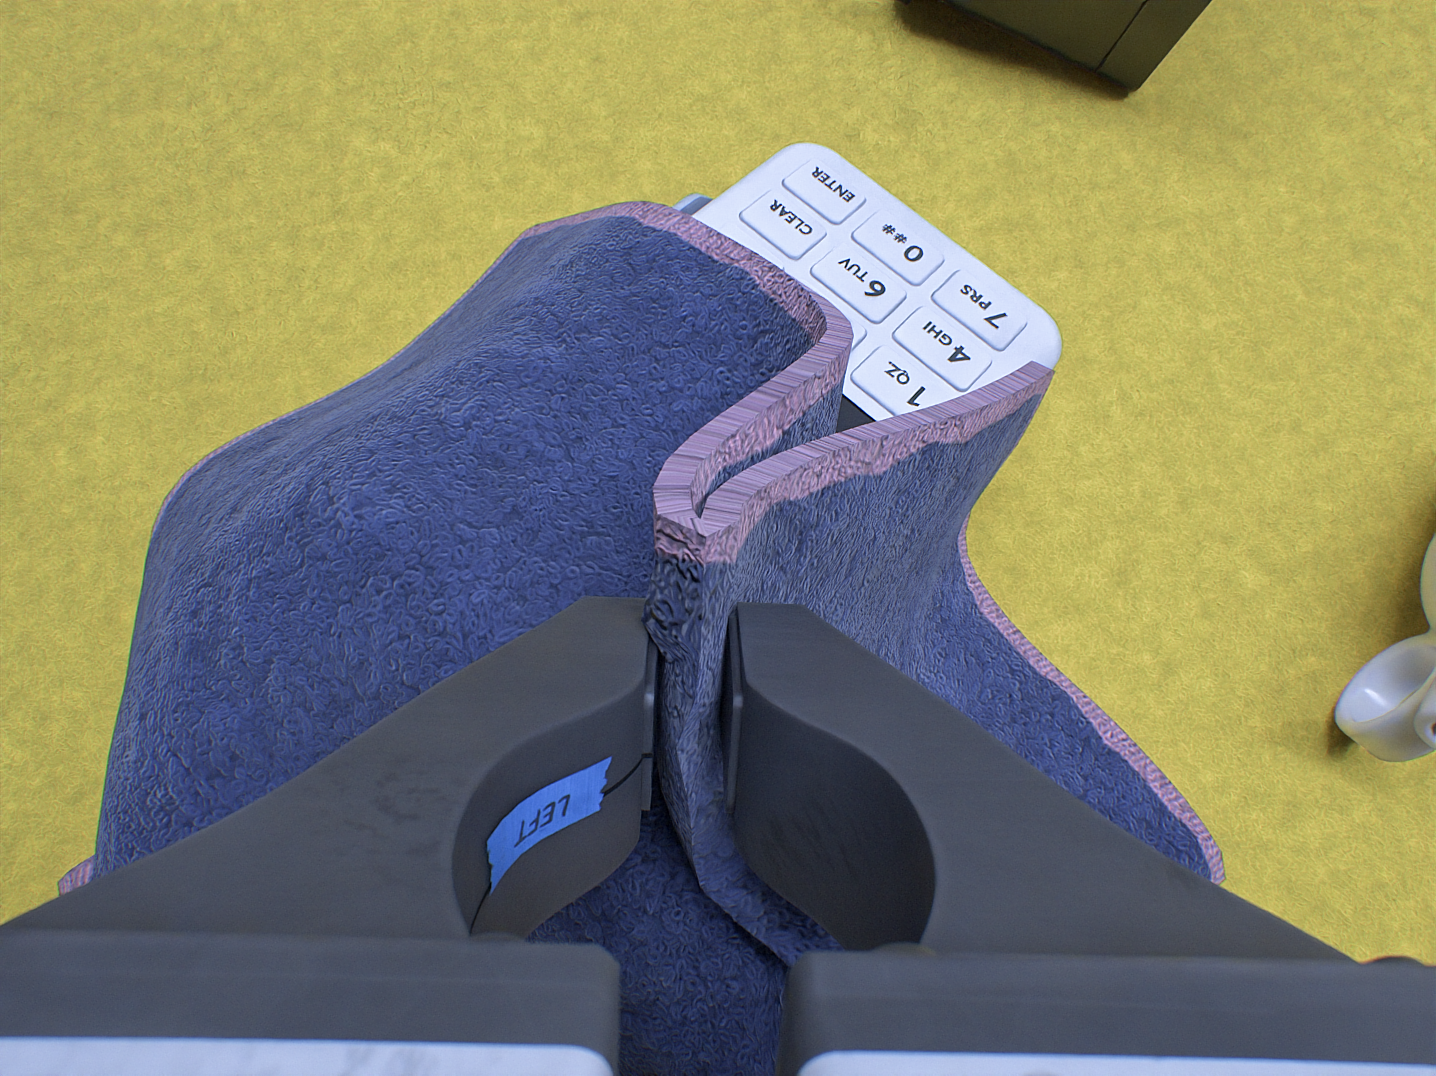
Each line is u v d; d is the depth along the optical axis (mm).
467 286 222
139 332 220
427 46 239
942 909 64
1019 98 234
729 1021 130
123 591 206
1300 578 204
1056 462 211
